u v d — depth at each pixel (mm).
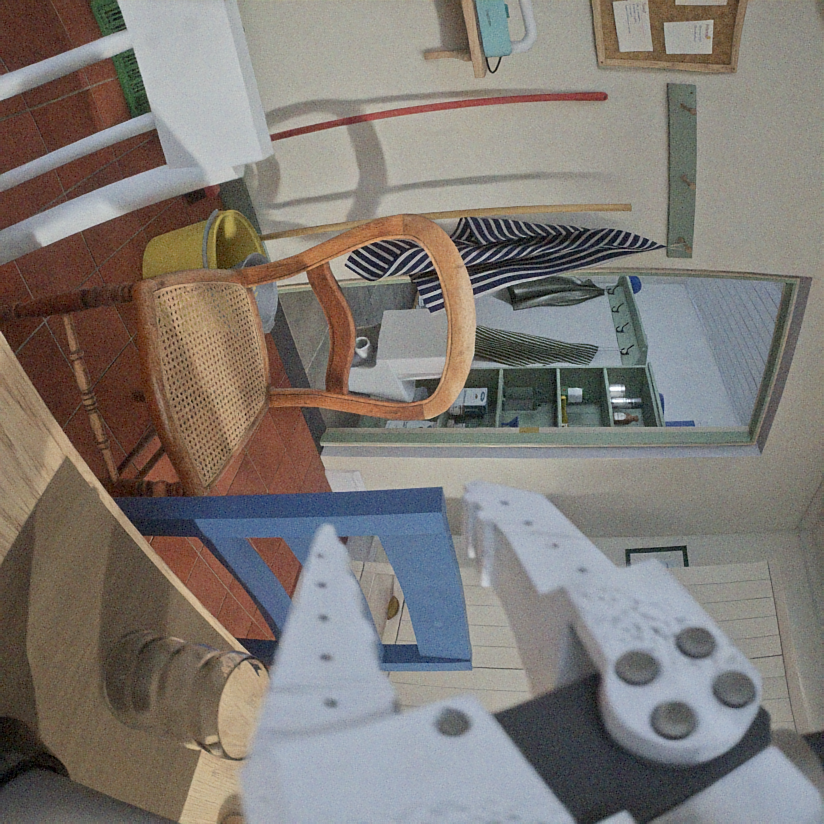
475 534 128
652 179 1471
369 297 3415
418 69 1372
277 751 57
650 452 2314
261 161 1655
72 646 288
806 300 1604
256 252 1554
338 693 74
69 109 1021
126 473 1350
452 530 2905
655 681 59
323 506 572
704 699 54
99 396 1251
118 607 338
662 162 1423
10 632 240
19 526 259
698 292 3962
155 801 334
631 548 2660
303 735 66
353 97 1463
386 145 1565
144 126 327
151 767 338
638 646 65
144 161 1341
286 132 1424
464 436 2511
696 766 52
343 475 2695
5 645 235
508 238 1558
